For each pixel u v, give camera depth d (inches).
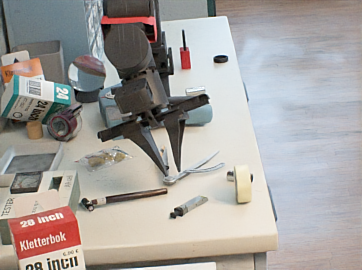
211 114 58.80
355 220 116.04
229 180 50.47
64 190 47.31
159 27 59.42
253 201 47.70
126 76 47.65
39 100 58.48
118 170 53.50
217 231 44.80
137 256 44.54
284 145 143.24
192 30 84.15
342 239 111.49
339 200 122.22
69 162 55.43
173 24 87.13
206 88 66.94
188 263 45.26
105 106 60.09
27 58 64.02
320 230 114.43
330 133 146.29
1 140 60.37
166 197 49.23
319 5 234.06
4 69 61.72
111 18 46.86
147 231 45.51
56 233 37.79
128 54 44.24
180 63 73.93
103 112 60.13
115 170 53.54
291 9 232.22
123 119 57.25
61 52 65.81
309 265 106.18
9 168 54.95
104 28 47.12
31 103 58.68
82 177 52.98
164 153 54.55
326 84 170.65
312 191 125.86
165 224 46.09
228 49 76.68
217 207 47.43
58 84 59.82
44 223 37.87
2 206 46.04
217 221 45.86
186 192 49.61
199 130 58.65
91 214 48.02
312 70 179.94
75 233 38.14
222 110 61.95
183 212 46.75
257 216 45.96
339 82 171.11
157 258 44.59
